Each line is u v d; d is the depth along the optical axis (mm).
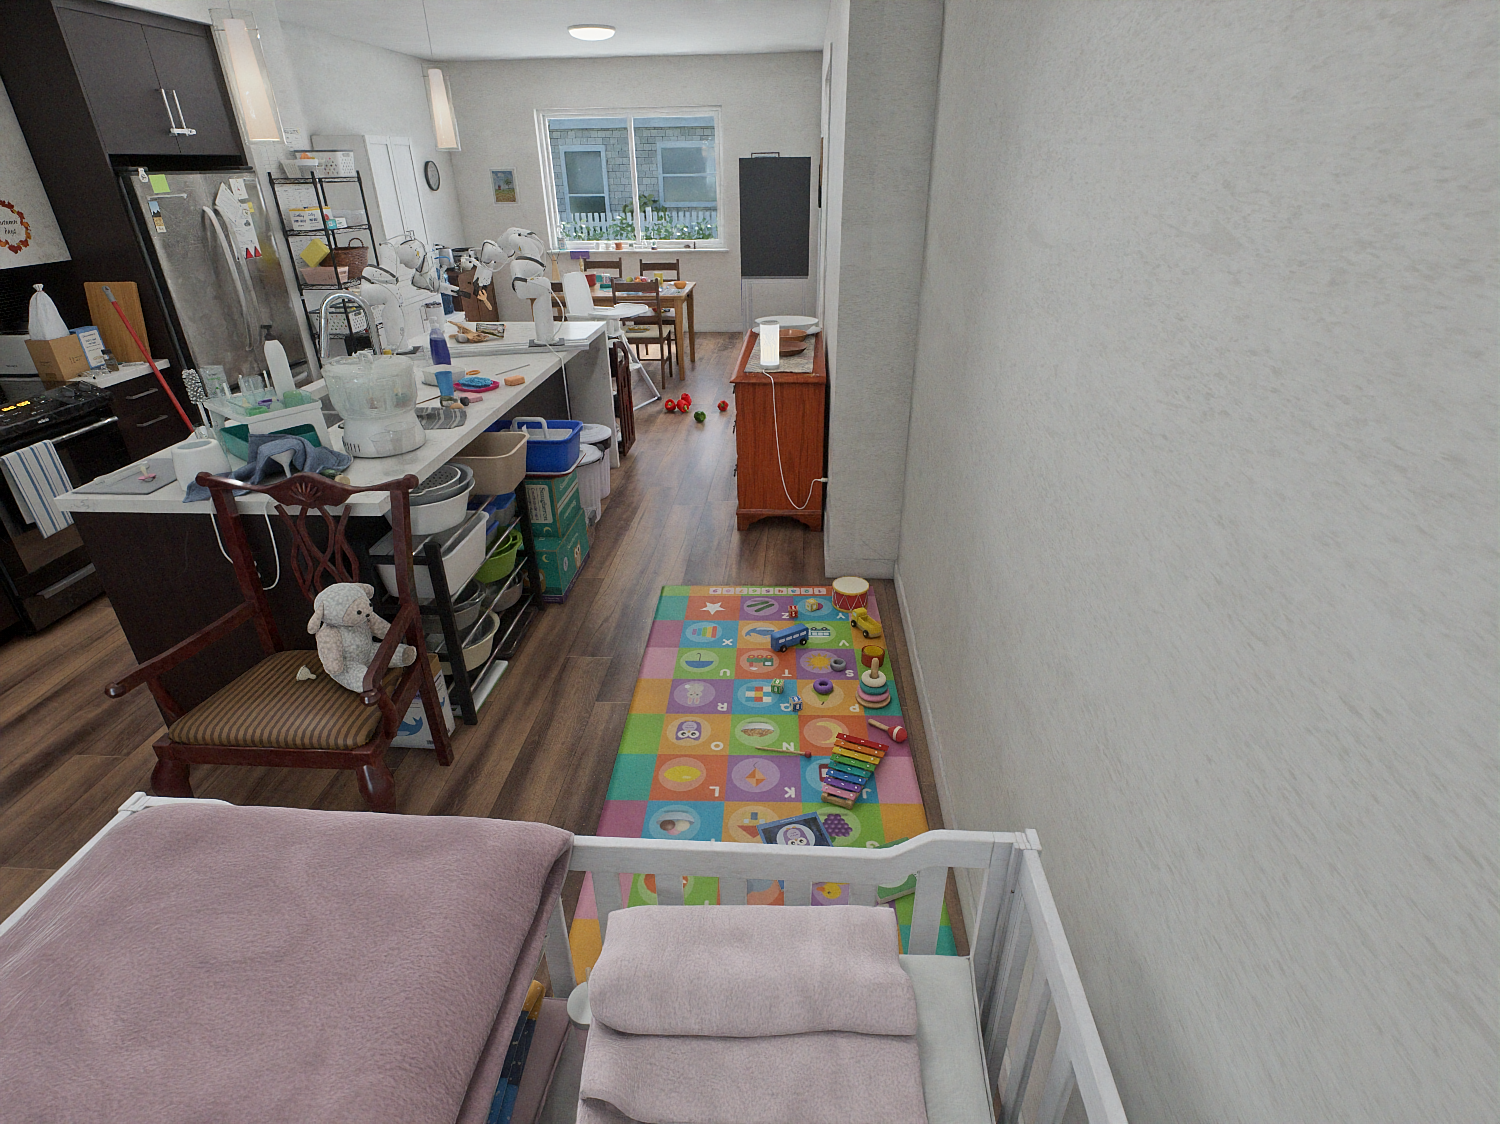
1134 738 1044
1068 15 1364
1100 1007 1142
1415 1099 564
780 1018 900
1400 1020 579
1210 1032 841
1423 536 566
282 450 2276
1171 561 949
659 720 2740
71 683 3004
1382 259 611
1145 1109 991
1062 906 1311
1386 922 594
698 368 7471
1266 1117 739
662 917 1015
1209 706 855
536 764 2558
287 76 4686
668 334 6970
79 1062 839
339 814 1168
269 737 1965
